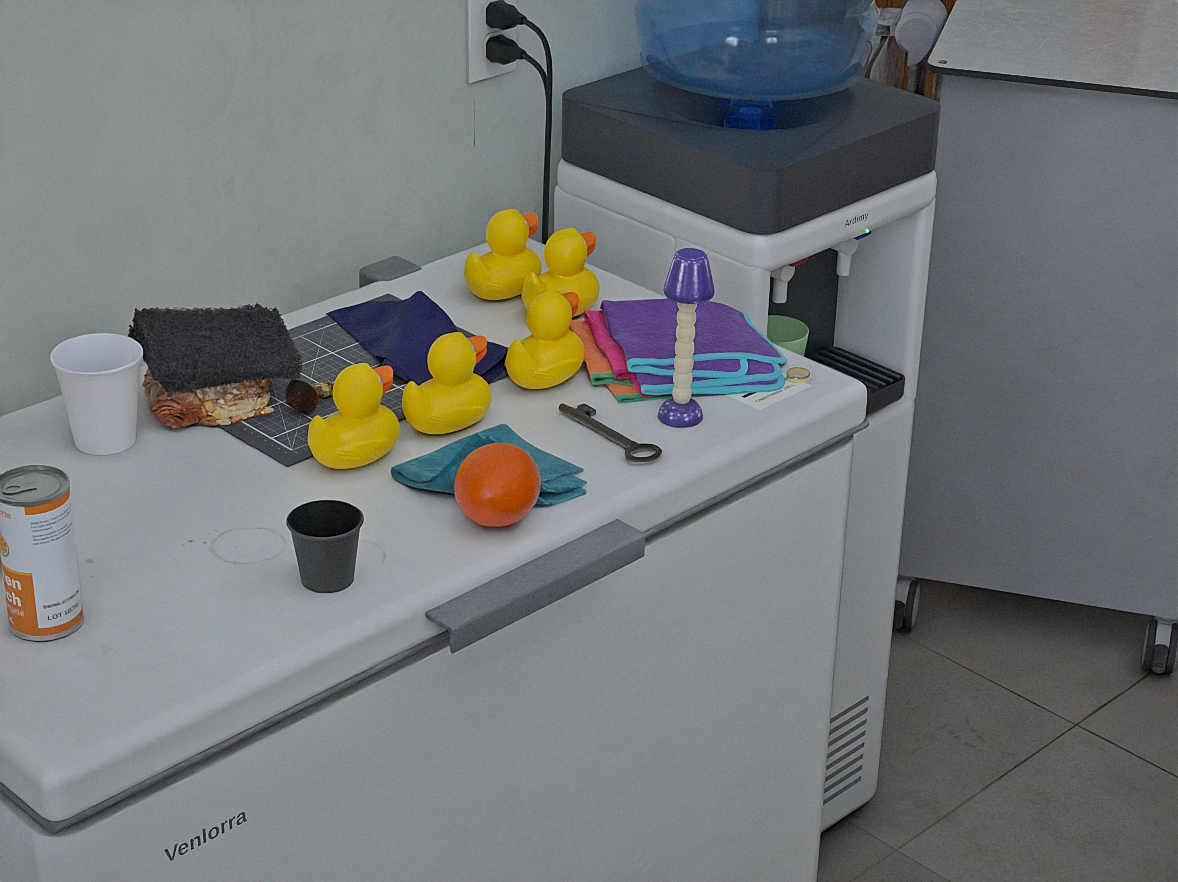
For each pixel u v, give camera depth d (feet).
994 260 9.851
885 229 8.381
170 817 5.479
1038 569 10.499
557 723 6.482
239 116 7.324
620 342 6.985
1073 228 9.683
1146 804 9.655
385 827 6.088
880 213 8.002
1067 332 9.912
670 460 6.527
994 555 10.530
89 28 6.793
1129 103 9.364
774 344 7.242
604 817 6.828
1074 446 10.157
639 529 6.407
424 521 6.189
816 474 6.987
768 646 7.146
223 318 6.714
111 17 6.835
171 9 6.982
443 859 6.325
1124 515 10.246
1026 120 9.520
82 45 6.797
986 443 10.273
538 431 6.669
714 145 7.657
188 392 6.604
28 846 5.333
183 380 6.541
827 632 7.373
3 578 5.604
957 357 10.115
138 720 5.337
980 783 9.762
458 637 5.824
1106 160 9.504
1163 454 10.053
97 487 6.320
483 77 8.029
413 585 5.894
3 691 5.432
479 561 6.011
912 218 8.267
